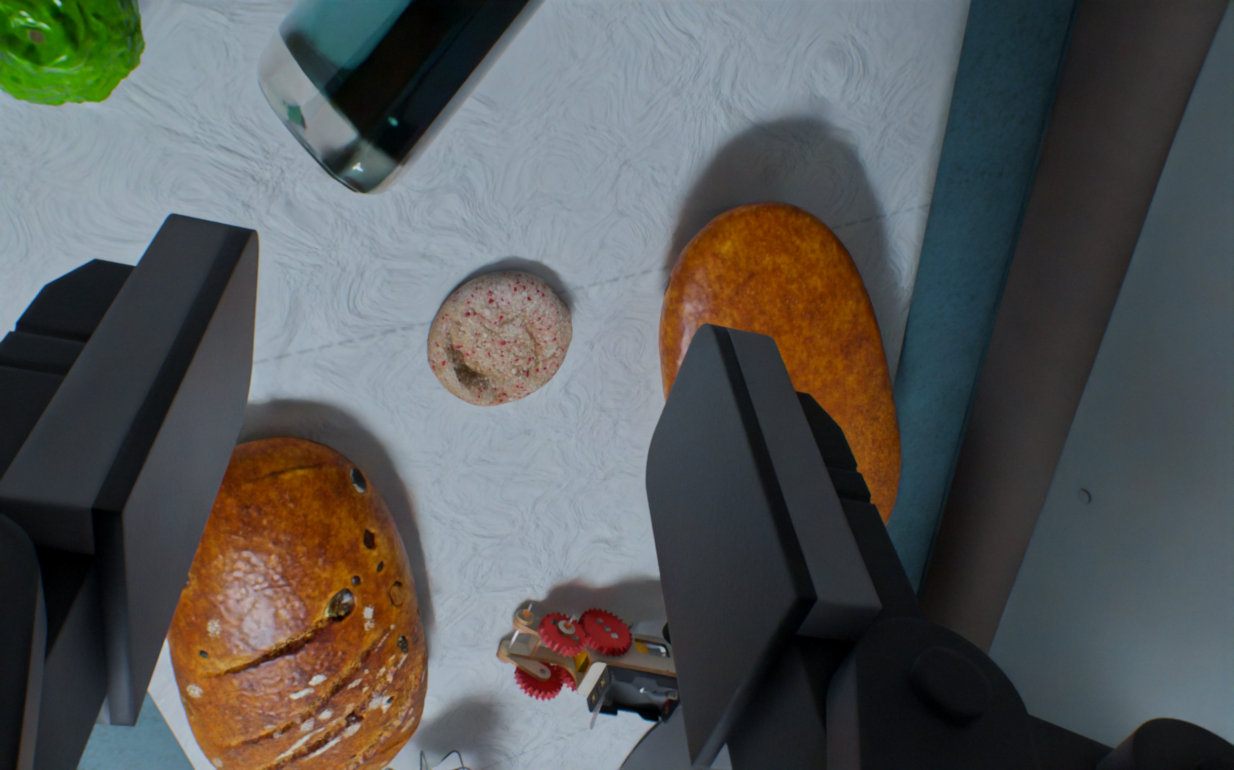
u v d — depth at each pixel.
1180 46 0.482
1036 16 0.480
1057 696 0.696
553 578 0.587
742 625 0.070
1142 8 0.496
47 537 0.052
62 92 0.288
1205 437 0.516
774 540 0.067
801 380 0.482
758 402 0.079
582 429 0.522
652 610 0.650
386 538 0.466
